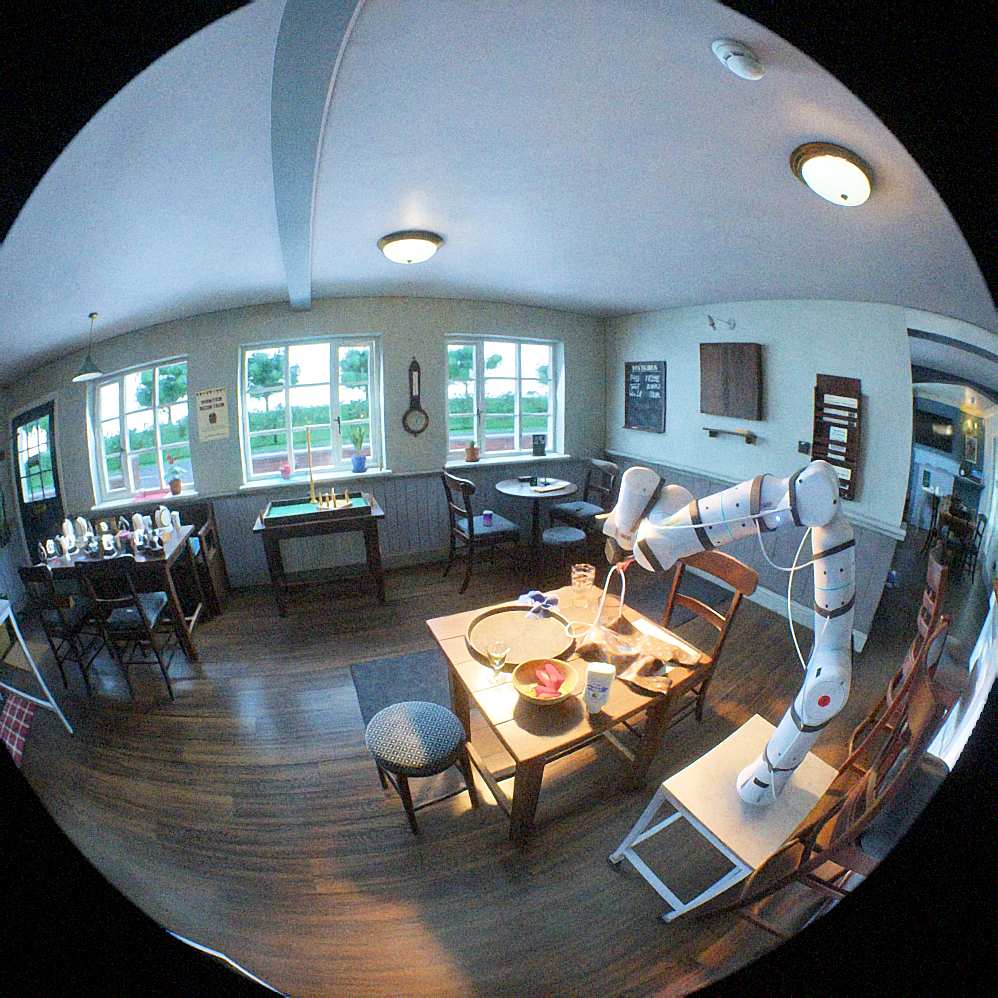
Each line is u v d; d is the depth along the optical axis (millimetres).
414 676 2048
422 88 554
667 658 1015
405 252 1756
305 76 338
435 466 3502
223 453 2693
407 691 1915
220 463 2697
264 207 1075
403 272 2358
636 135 725
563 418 3955
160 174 504
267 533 2405
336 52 282
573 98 590
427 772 979
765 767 515
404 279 2528
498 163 1021
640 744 1148
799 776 505
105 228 568
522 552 3871
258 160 721
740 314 2370
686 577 3123
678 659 1015
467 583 3051
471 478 3670
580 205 1339
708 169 799
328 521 2530
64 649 1286
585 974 277
